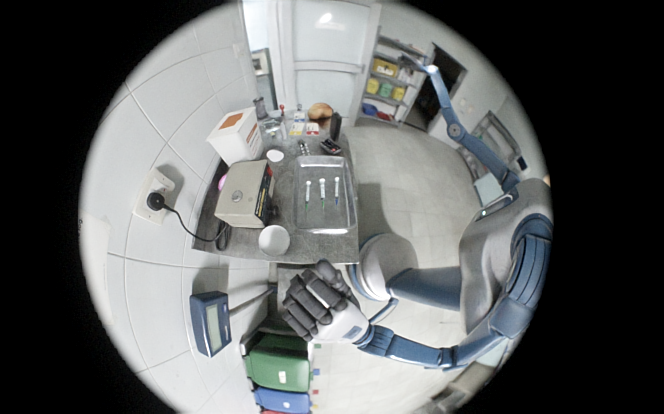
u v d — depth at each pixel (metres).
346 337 0.185
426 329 0.859
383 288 0.810
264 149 0.493
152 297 0.118
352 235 0.385
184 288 0.244
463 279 0.218
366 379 0.681
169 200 0.216
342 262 0.359
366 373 0.720
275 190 0.427
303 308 0.191
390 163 1.548
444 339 0.744
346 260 0.361
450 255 1.148
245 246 0.366
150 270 0.137
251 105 0.543
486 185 1.200
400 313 0.966
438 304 0.338
